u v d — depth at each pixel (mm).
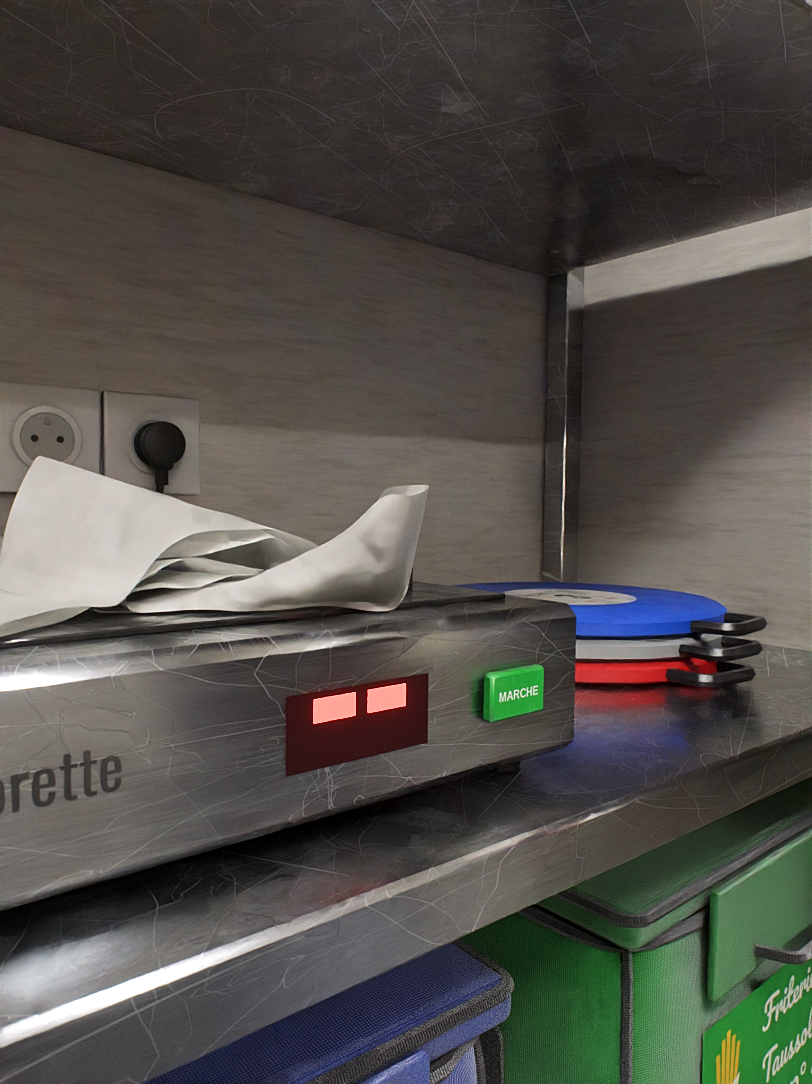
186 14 457
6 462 610
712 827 596
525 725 386
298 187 709
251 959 250
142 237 676
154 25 468
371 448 838
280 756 300
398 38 478
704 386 895
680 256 914
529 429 990
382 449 847
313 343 787
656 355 941
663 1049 496
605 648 594
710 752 444
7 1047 206
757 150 625
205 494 723
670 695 573
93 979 229
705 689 593
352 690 319
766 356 841
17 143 612
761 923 545
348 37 478
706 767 420
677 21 458
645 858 543
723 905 508
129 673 262
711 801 421
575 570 1001
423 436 882
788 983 598
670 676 597
